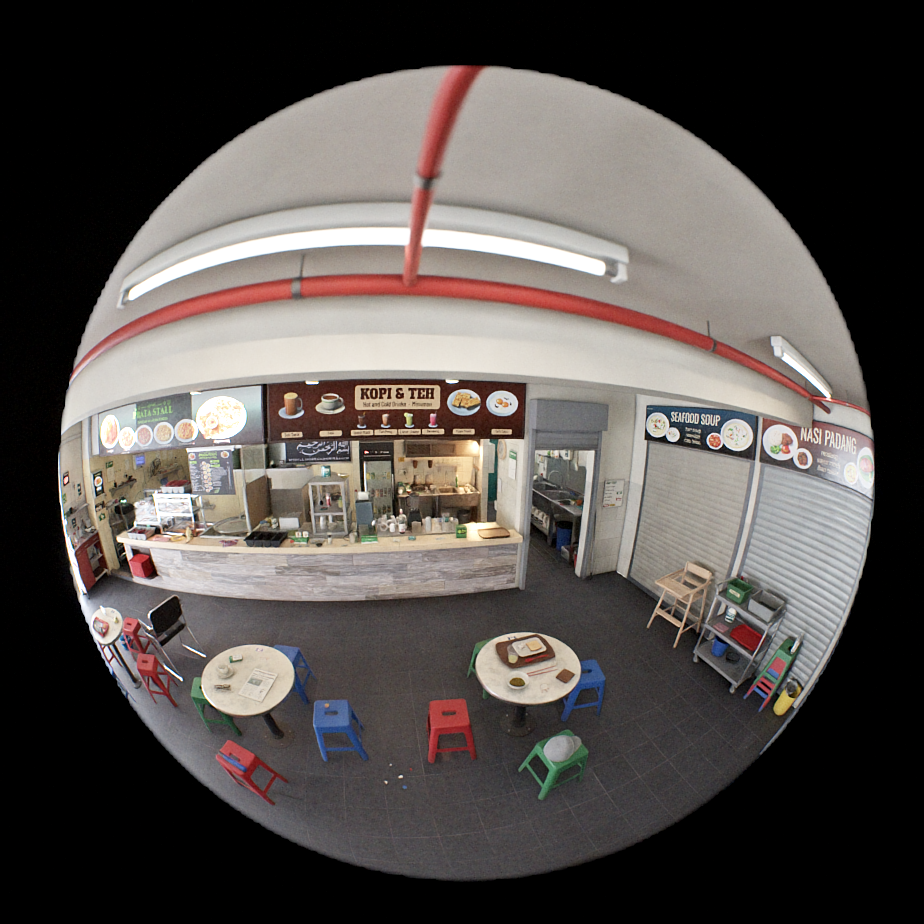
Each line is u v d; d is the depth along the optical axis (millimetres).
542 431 3957
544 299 718
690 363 1140
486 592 4282
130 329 464
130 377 669
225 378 789
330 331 841
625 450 4380
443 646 3160
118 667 1186
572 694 2099
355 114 183
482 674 1910
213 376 776
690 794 893
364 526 3933
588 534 4499
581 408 3874
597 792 1330
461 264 727
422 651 3063
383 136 249
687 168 213
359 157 291
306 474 5325
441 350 925
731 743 1237
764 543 2245
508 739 1976
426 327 901
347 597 3892
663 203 341
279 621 3257
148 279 338
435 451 5931
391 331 881
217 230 357
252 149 174
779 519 2078
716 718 1651
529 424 3967
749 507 2477
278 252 549
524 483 4114
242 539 3550
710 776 978
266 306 776
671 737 1660
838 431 1273
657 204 351
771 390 1339
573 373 1030
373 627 3407
